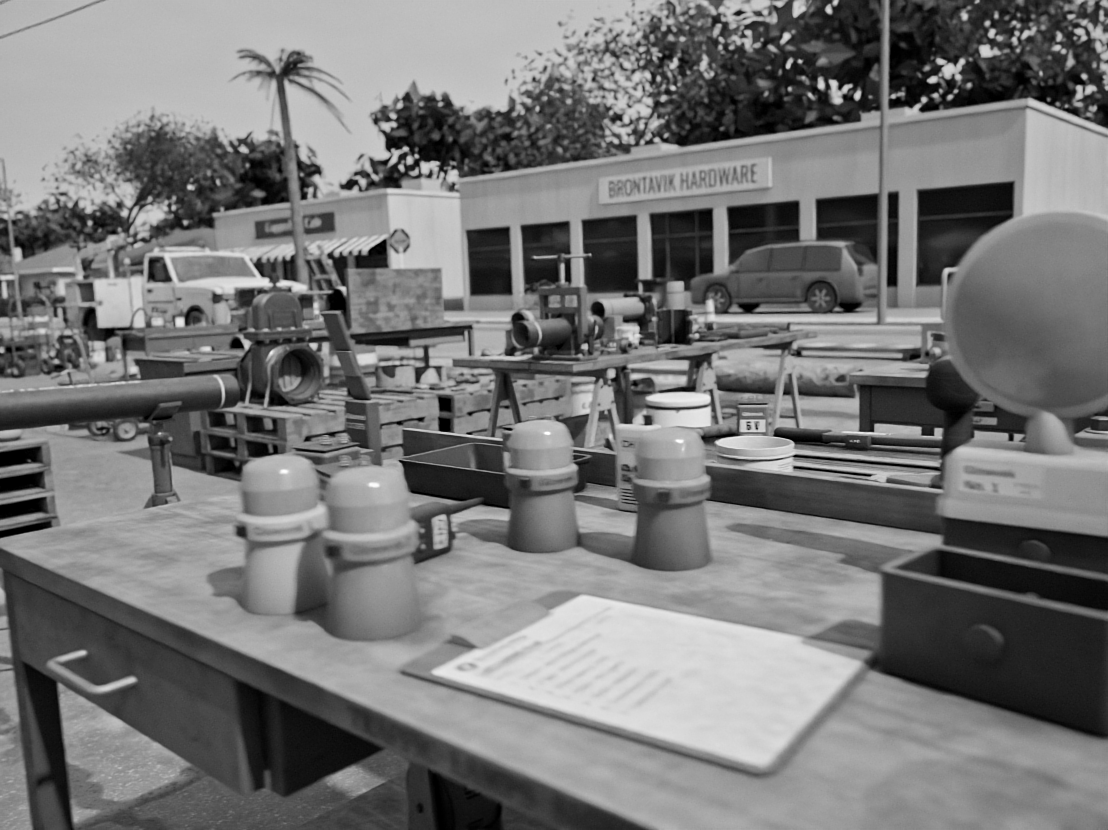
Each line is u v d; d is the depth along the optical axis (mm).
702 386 5127
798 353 13487
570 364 4244
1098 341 824
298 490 904
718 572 987
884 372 3218
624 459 1246
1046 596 708
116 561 1106
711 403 5266
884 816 537
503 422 6802
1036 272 847
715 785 575
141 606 944
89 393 3017
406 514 849
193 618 903
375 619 829
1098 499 823
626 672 735
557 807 582
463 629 816
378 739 700
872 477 1636
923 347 3449
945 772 581
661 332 5090
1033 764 587
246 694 856
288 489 898
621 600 912
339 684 741
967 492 890
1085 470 828
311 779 882
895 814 538
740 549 1067
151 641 948
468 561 1057
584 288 4307
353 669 769
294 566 907
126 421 7705
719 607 883
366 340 7976
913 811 541
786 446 1452
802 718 649
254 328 5969
